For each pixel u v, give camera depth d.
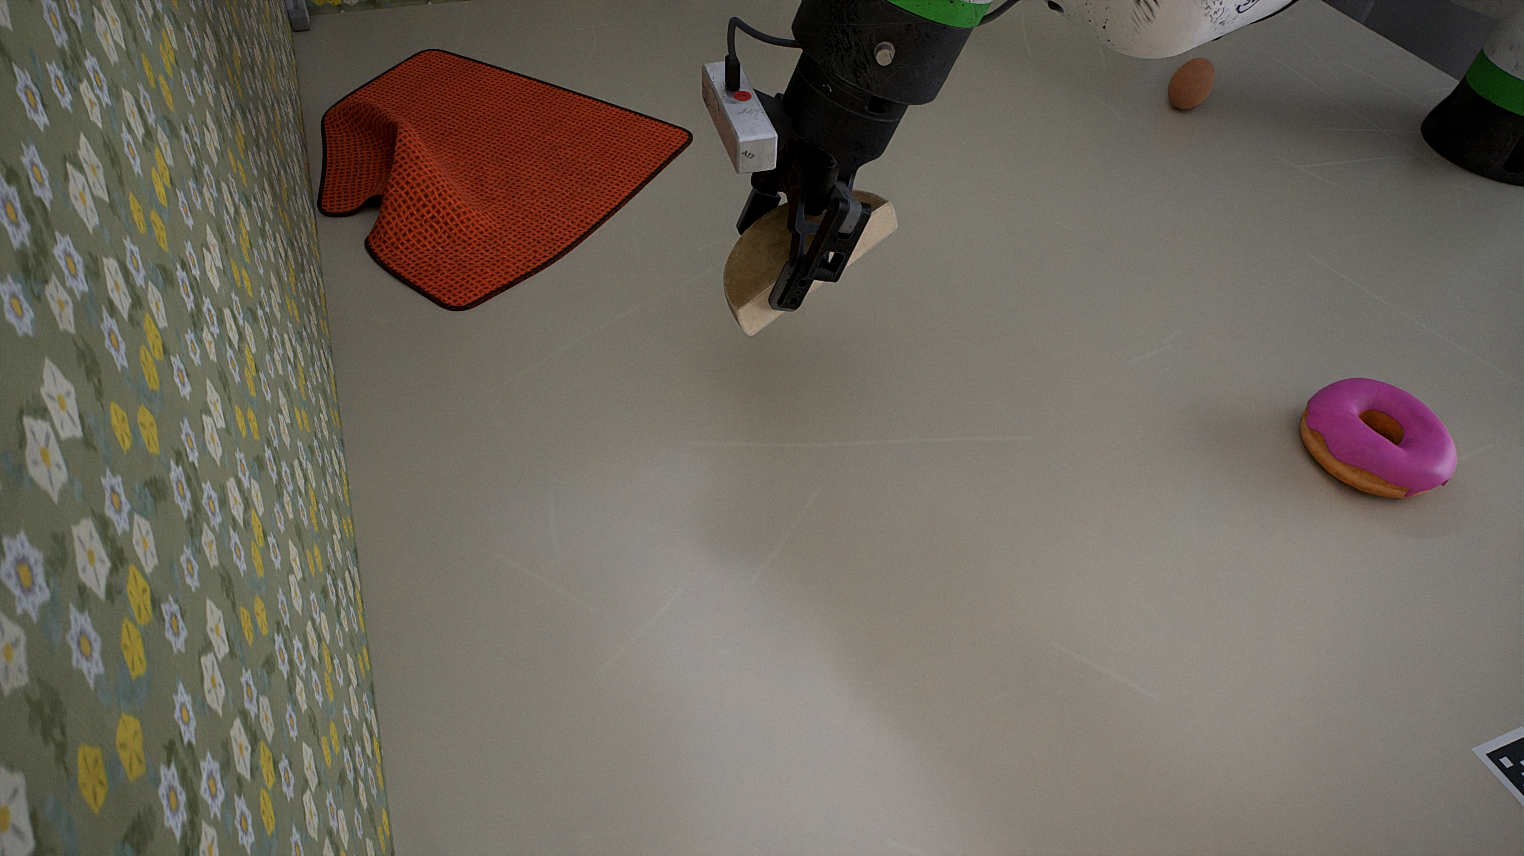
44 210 0.233
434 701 0.546
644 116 0.993
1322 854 0.518
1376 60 1.193
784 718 0.552
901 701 0.564
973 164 0.973
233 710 0.285
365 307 0.770
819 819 0.514
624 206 0.886
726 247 0.853
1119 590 0.627
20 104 0.234
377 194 0.849
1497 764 0.560
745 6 1.191
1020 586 0.624
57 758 0.176
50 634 0.185
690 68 1.074
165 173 0.358
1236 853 0.515
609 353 0.751
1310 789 0.542
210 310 0.376
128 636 0.221
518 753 0.529
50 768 0.173
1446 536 0.675
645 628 0.587
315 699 0.394
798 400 0.728
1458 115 1.025
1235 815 0.530
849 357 0.765
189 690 0.252
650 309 0.790
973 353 0.777
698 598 0.603
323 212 0.848
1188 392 0.761
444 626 0.579
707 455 0.685
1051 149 1.002
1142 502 0.680
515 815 0.506
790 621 0.596
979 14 0.546
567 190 0.894
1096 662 0.590
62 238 0.240
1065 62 1.140
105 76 0.311
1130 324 0.814
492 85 1.017
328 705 0.416
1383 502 0.694
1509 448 0.739
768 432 0.704
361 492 0.644
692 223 0.875
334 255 0.813
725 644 0.582
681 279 0.819
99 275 0.260
